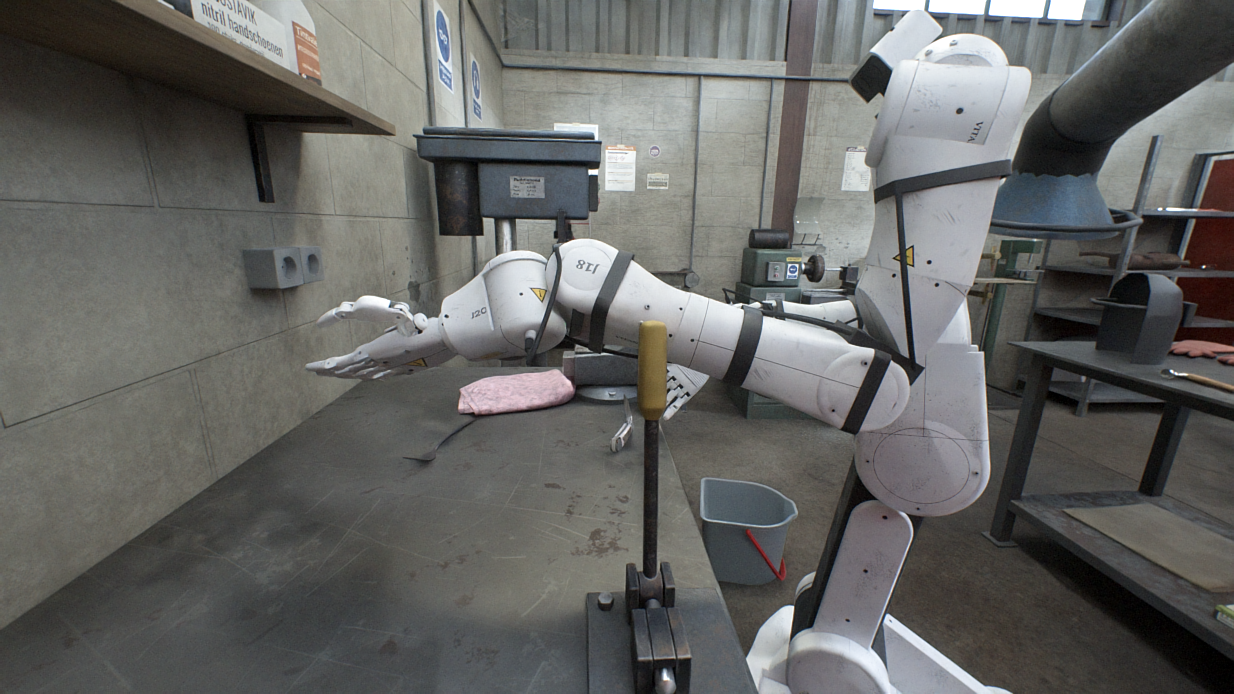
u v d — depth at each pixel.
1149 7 0.737
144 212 0.587
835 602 0.745
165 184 0.616
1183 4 0.668
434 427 0.880
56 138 0.489
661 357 0.415
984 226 0.408
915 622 1.551
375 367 0.544
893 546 0.688
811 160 3.318
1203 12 0.649
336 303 1.037
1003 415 3.336
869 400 0.446
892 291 0.431
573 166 1.496
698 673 0.389
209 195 0.688
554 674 0.400
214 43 0.474
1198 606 1.367
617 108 3.146
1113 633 1.523
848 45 3.179
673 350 0.479
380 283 1.258
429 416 0.929
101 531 0.535
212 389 0.693
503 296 0.471
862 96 0.677
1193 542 1.647
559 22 3.024
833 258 3.504
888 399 0.445
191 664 0.403
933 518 2.118
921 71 0.401
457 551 0.548
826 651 0.734
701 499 1.773
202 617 0.451
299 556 0.535
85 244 0.518
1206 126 3.459
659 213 3.334
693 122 3.201
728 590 1.673
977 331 3.733
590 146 1.456
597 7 3.007
